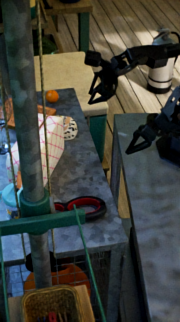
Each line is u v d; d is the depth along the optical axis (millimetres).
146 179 1553
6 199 1212
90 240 1235
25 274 2083
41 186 858
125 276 1995
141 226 1395
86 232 1256
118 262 1308
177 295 1210
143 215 1429
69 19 4383
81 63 2368
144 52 1335
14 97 719
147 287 1230
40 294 1001
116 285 1388
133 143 1152
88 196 1324
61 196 1361
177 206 1458
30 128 757
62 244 1224
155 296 1208
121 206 2518
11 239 1236
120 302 1908
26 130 757
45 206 883
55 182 1406
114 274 1345
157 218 1420
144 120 1810
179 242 1347
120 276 1420
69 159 1487
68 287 1001
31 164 808
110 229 1264
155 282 1242
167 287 1229
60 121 1406
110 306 1465
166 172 1580
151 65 1360
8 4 613
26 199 873
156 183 1539
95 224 1278
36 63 2369
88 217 1268
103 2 4715
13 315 1012
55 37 3421
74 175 1430
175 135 1605
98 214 1276
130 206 1467
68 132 1544
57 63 2368
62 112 1687
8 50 666
